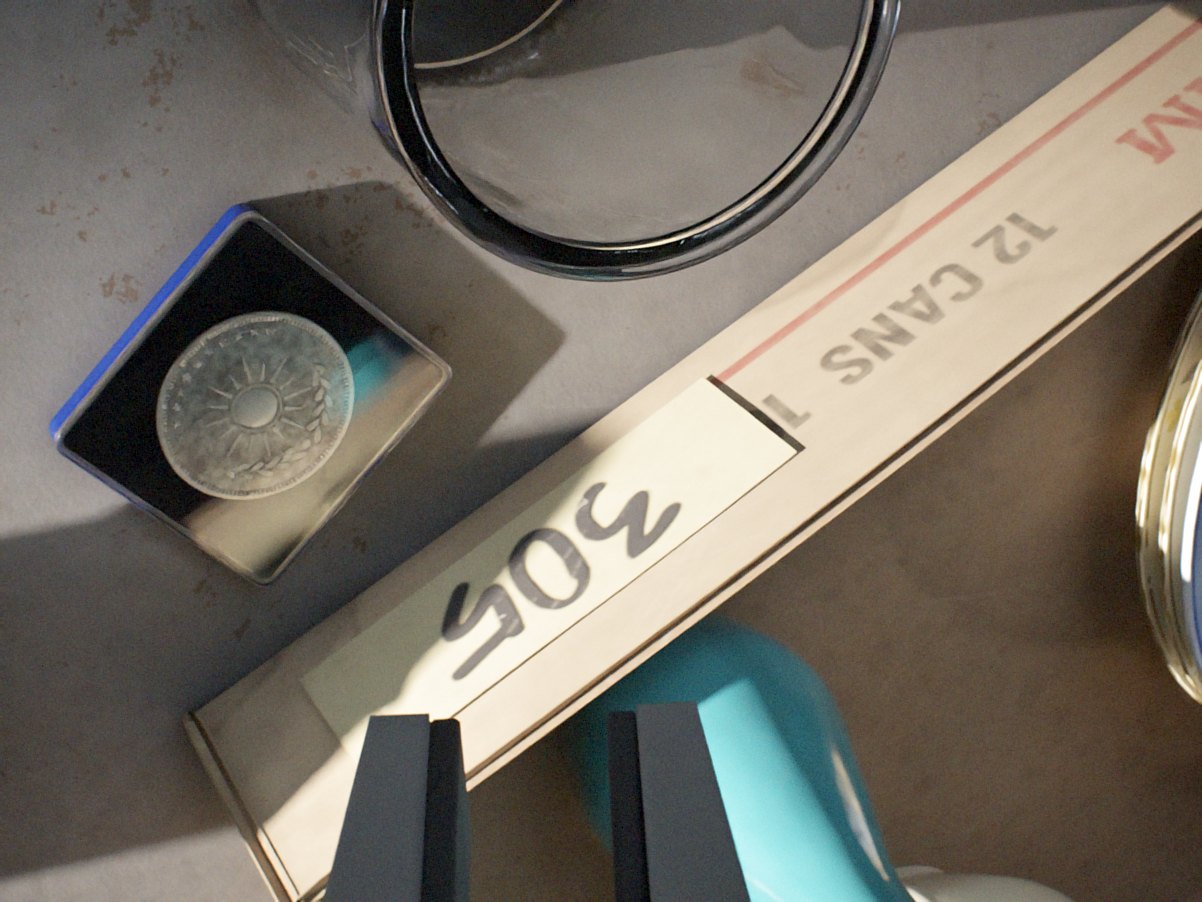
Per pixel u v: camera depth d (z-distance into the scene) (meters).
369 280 0.394
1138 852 0.566
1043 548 0.498
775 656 0.424
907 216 0.434
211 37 0.361
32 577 0.386
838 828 0.392
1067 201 0.414
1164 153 0.412
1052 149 0.429
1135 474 0.502
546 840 0.463
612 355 0.425
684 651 0.422
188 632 0.406
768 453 0.395
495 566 0.404
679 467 0.403
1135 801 0.555
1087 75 0.444
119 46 0.354
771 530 0.380
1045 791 0.535
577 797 0.428
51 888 0.414
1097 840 0.554
